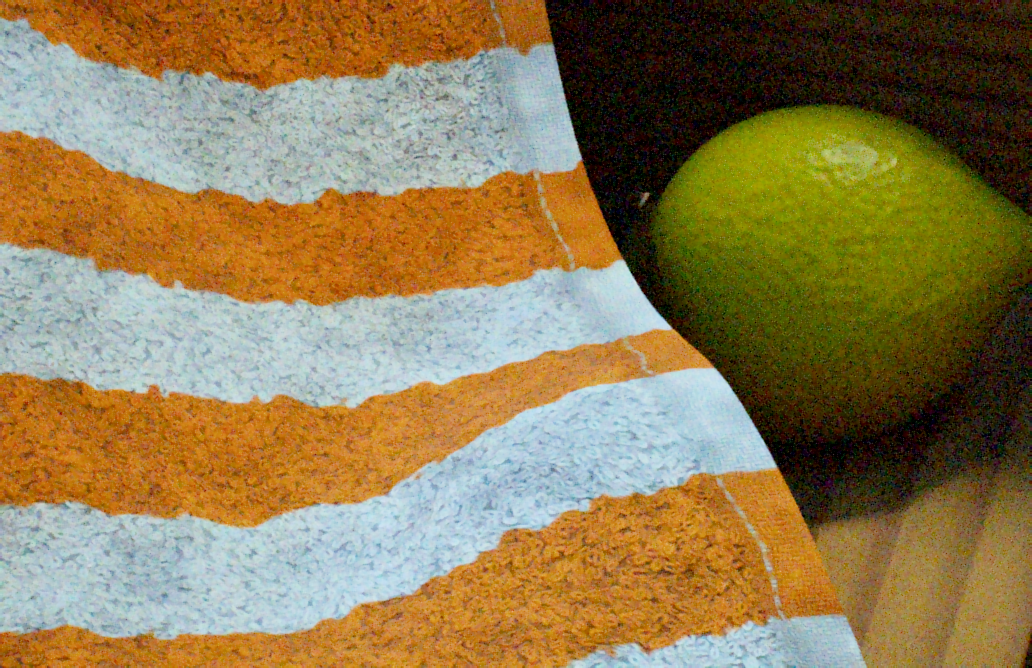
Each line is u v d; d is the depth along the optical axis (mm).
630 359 445
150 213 461
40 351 425
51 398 420
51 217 444
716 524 410
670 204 503
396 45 502
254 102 490
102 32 481
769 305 490
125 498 413
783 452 513
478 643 395
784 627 402
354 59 499
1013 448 513
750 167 495
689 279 496
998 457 511
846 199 490
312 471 431
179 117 482
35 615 389
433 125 496
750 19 562
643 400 426
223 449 429
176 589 403
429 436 436
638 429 420
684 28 567
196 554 411
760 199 491
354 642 398
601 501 410
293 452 433
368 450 436
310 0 500
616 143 584
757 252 490
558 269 477
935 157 501
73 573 397
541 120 499
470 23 505
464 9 506
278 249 471
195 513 417
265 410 438
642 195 602
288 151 487
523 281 474
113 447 419
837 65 562
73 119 465
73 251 442
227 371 440
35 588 393
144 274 449
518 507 411
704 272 494
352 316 463
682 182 504
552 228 485
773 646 400
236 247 467
